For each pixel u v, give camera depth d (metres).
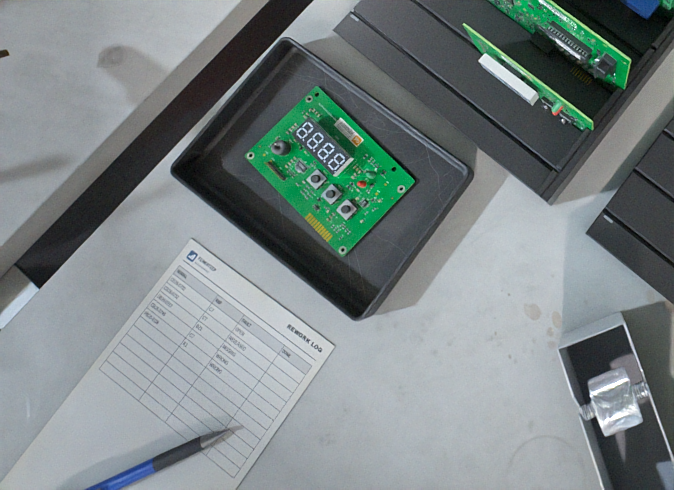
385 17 0.543
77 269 0.502
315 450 0.469
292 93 0.535
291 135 0.523
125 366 0.483
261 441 0.470
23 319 0.493
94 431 0.472
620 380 0.430
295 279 0.500
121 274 0.501
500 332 0.489
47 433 0.471
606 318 0.480
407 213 0.509
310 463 0.466
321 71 0.540
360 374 0.482
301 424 0.473
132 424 0.473
